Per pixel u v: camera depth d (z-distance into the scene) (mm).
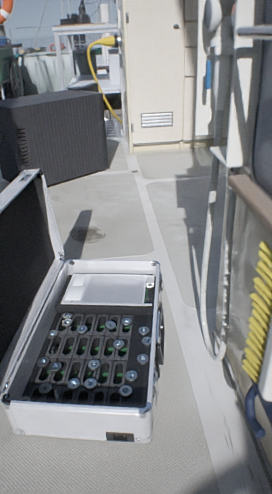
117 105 3696
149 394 634
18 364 703
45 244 953
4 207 709
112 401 719
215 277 1092
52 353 816
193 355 838
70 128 1742
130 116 2123
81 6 3120
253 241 603
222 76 579
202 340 877
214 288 1046
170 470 612
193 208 1518
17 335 761
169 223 1410
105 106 3672
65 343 829
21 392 713
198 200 1587
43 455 643
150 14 1866
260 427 532
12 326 751
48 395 716
